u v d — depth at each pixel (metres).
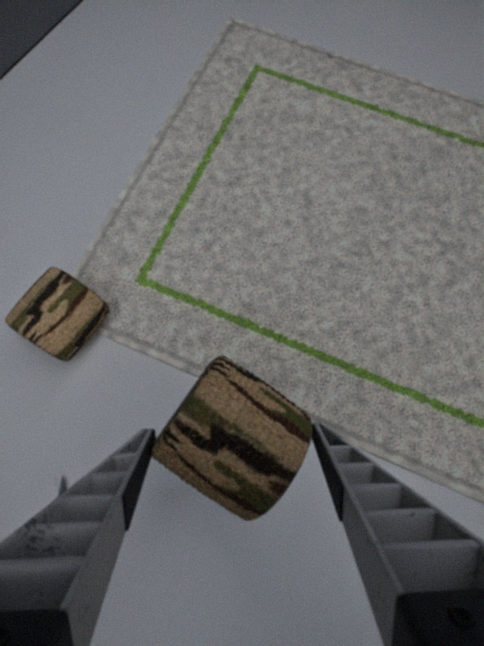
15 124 0.362
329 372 0.298
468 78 0.394
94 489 0.133
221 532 0.267
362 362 0.301
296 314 0.311
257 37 0.397
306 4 0.418
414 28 0.412
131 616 0.251
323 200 0.343
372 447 0.283
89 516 0.121
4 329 0.304
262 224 0.334
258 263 0.323
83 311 0.265
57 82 0.377
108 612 0.252
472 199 0.347
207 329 0.305
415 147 0.362
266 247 0.328
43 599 0.096
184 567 0.260
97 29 0.399
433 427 0.288
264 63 0.387
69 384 0.293
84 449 0.280
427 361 0.303
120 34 0.398
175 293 0.313
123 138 0.360
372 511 0.110
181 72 0.385
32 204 0.338
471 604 0.081
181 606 0.254
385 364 0.301
